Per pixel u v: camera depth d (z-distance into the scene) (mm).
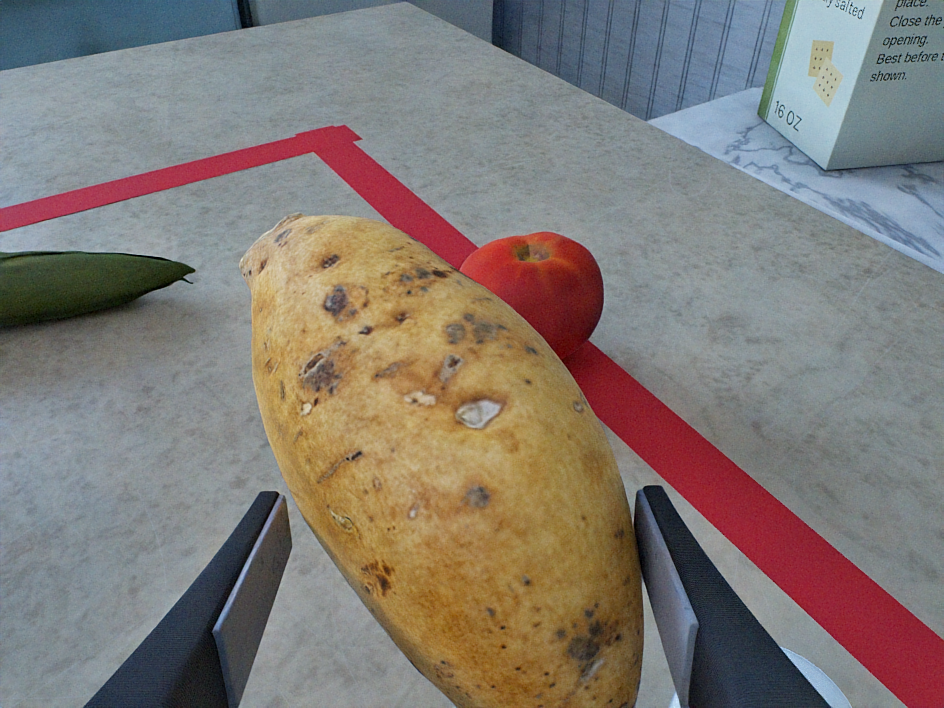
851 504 278
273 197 453
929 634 237
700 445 300
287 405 120
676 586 102
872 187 541
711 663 89
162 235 418
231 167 483
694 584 101
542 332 296
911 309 374
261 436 301
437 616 105
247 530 116
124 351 340
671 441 302
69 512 270
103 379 326
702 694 93
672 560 108
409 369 113
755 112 645
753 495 281
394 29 711
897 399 323
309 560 256
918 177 555
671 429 307
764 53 1103
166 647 91
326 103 568
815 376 334
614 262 403
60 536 262
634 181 476
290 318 123
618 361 340
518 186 468
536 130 534
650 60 1287
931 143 562
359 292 121
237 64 632
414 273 124
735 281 391
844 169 563
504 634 103
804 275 396
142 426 304
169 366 333
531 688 104
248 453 294
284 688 222
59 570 252
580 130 536
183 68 623
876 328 361
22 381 324
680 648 99
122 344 344
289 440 120
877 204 521
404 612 109
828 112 547
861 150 553
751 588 250
